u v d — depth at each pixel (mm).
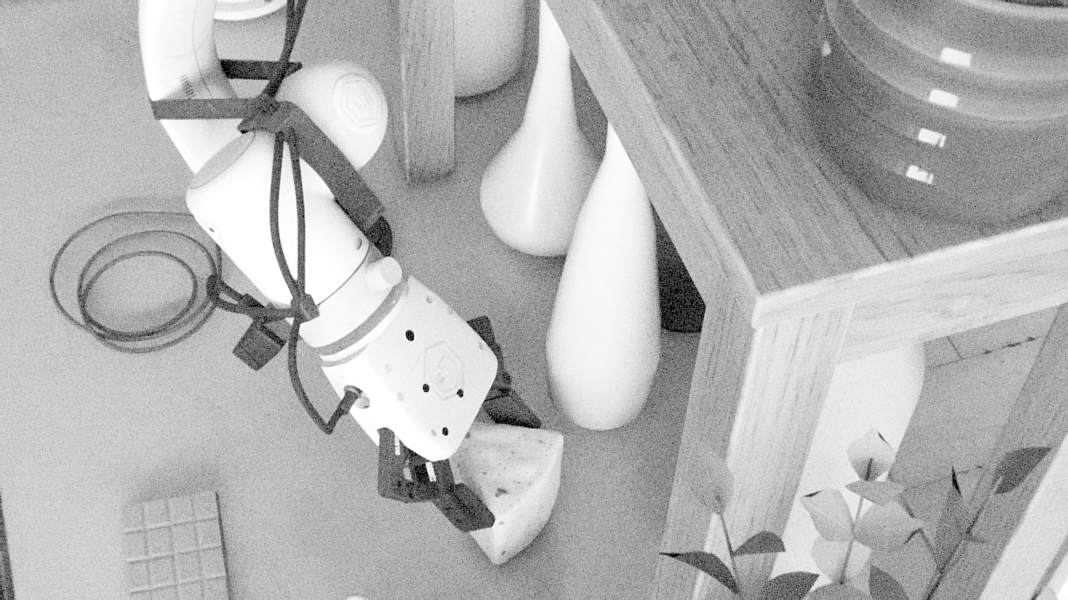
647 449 1161
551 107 1174
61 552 1086
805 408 661
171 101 999
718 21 675
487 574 1087
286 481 1132
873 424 888
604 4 680
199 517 1091
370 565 1089
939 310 652
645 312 1068
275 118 933
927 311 649
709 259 659
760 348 611
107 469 1133
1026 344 2410
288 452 1149
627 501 1130
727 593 780
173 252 1275
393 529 1109
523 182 1217
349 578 1081
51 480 1125
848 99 583
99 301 1238
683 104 639
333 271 951
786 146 624
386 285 959
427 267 1272
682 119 633
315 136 943
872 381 877
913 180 580
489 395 1083
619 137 741
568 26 779
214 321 1228
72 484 1124
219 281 1042
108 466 1135
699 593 769
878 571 679
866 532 637
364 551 1096
